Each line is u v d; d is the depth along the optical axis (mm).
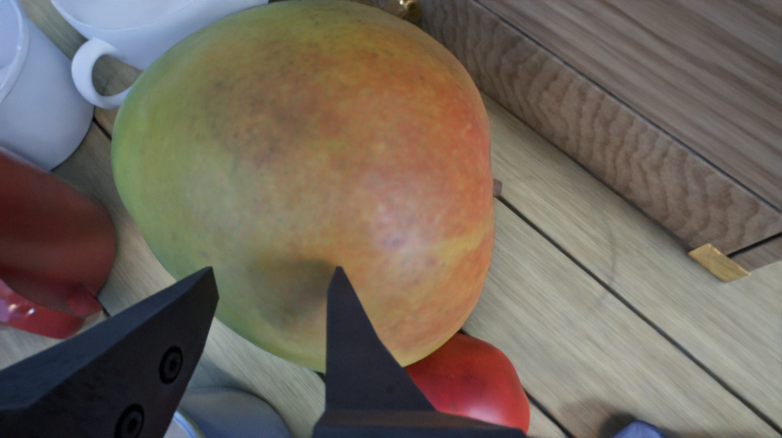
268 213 128
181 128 139
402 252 130
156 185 146
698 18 125
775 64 119
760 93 128
